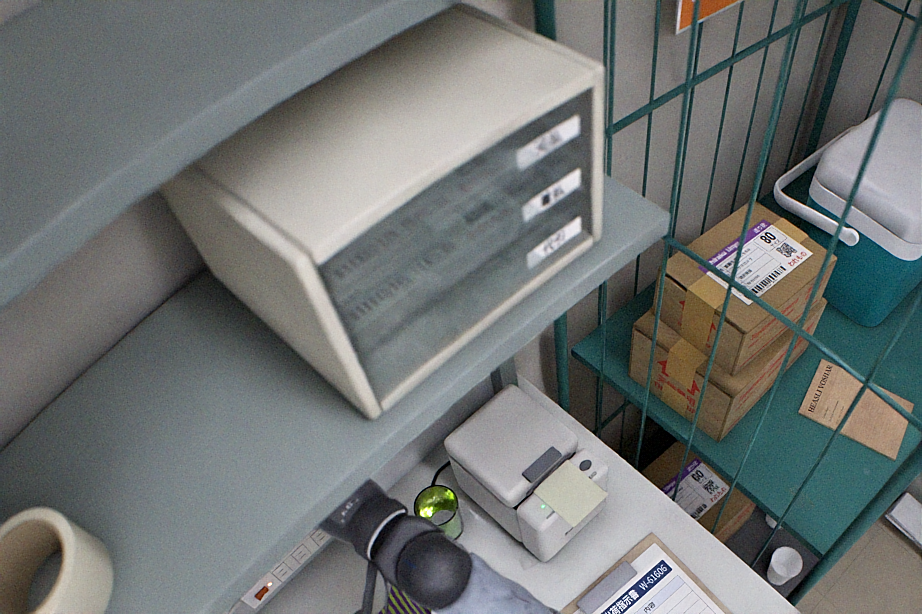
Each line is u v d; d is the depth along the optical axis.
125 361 0.543
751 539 1.771
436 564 0.622
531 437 0.945
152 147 0.272
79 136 0.279
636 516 1.064
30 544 0.467
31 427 0.528
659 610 1.016
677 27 0.703
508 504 0.939
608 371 1.108
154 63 0.295
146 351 0.545
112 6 0.318
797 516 1.026
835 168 0.911
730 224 0.912
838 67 1.044
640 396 1.092
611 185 0.581
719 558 1.041
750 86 1.009
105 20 0.313
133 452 0.514
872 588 1.907
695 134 1.012
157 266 0.540
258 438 0.512
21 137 0.283
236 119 0.293
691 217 1.217
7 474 0.515
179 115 0.278
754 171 1.255
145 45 0.301
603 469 0.944
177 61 0.294
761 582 1.029
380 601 1.036
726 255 0.893
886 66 0.982
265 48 0.292
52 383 0.535
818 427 1.070
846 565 1.929
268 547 0.486
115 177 0.268
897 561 1.928
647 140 0.856
